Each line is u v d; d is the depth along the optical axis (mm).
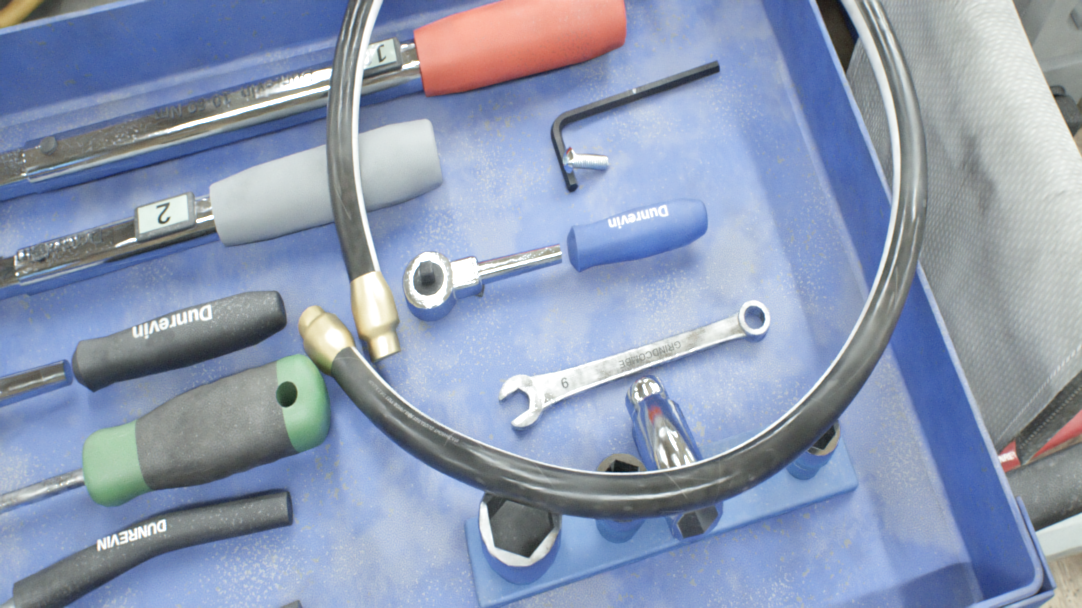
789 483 422
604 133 497
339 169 434
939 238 495
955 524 421
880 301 398
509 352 451
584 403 442
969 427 398
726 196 484
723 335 449
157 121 466
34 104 494
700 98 506
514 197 482
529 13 481
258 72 508
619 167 489
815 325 458
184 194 450
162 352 426
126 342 425
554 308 459
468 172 487
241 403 405
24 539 415
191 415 404
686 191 485
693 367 449
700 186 486
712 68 507
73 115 497
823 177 488
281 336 452
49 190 468
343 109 439
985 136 445
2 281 441
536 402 436
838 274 468
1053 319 417
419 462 430
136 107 499
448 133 496
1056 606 674
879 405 443
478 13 483
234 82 506
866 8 457
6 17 1505
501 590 403
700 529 401
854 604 410
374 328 429
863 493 428
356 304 431
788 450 381
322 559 414
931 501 427
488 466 374
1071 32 651
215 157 488
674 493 370
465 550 416
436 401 441
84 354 423
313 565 413
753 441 382
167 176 484
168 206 447
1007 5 455
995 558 396
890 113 438
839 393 388
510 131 497
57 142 462
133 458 403
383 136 454
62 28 465
